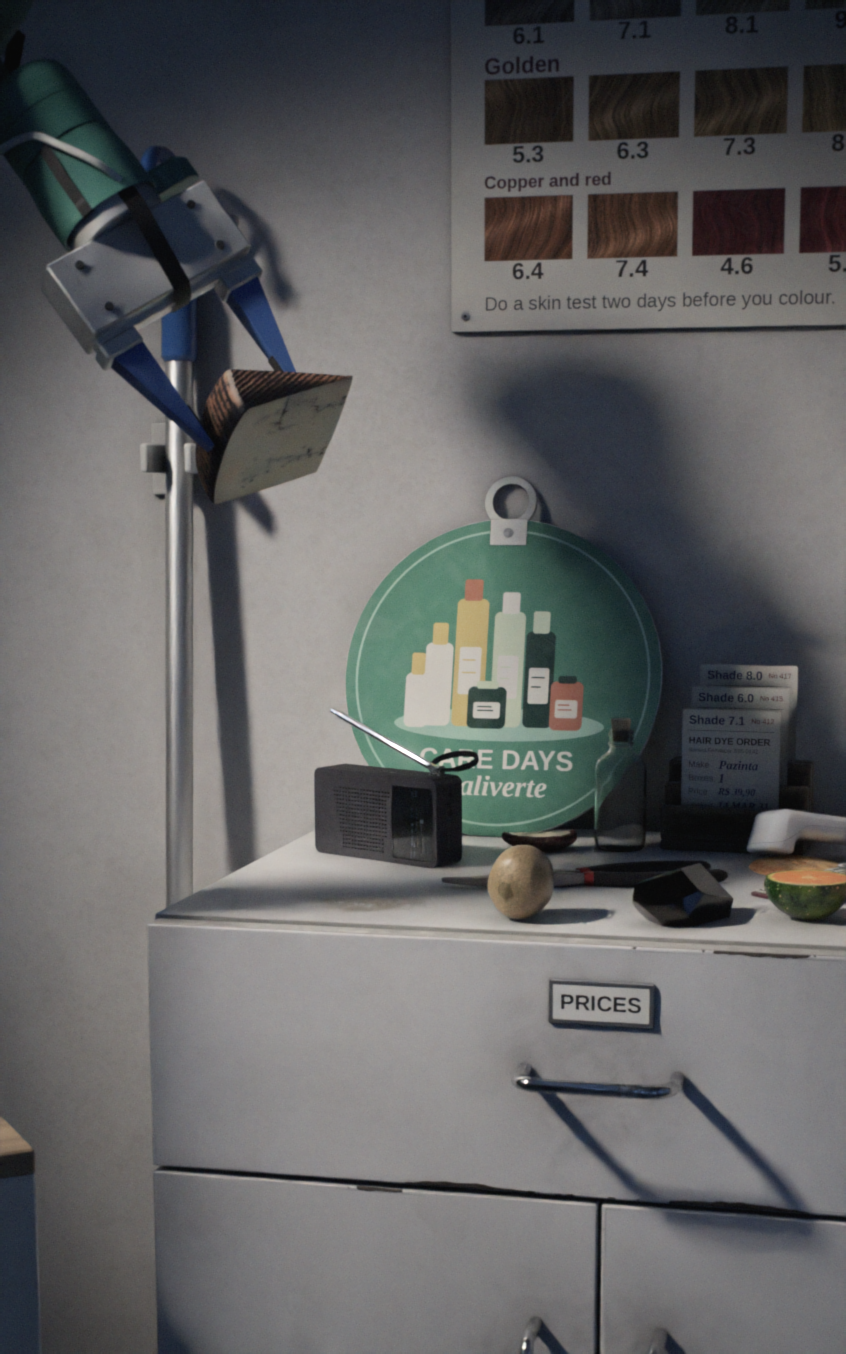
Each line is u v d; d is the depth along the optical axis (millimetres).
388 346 1731
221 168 1739
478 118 1680
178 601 1756
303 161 1722
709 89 1636
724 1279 1324
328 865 1570
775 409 1669
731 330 1667
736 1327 1328
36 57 1759
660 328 1677
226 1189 1393
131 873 1857
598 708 1686
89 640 1831
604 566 1696
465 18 1669
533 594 1707
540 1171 1341
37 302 1793
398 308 1724
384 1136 1361
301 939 1352
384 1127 1360
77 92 1411
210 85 1730
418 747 1716
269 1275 1395
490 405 1720
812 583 1684
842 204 1627
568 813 1683
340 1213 1377
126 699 1832
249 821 1825
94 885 1867
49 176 1398
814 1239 1307
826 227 1633
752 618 1699
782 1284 1316
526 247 1687
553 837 1615
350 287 1730
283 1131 1377
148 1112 1891
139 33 1736
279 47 1712
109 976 1878
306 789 1808
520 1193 1356
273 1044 1368
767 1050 1295
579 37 1652
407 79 1693
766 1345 1325
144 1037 1880
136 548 1808
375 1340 1386
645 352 1685
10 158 1416
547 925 1354
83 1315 1938
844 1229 1302
